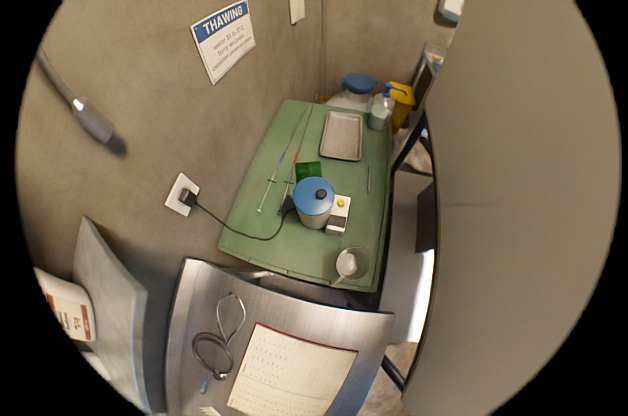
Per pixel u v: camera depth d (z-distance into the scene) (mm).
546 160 149
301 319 376
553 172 129
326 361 296
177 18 215
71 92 62
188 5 222
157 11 163
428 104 765
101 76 117
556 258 78
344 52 1532
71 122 81
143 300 90
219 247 546
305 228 588
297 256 540
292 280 1004
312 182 471
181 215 373
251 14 436
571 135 84
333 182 675
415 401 140
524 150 211
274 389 230
